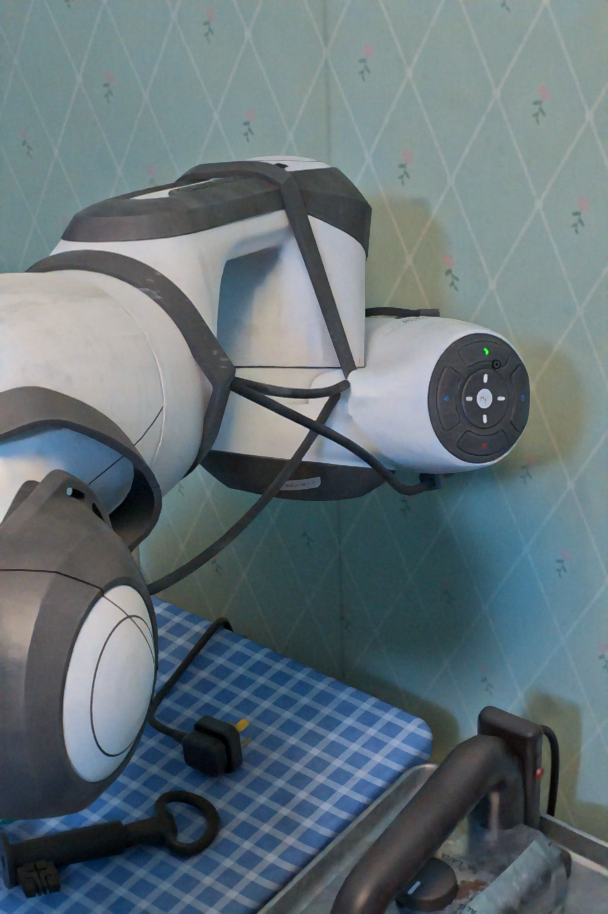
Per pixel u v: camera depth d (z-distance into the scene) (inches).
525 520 51.98
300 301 38.85
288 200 37.54
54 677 24.08
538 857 47.17
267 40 50.02
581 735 54.39
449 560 54.55
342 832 49.89
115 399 28.98
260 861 48.75
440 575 55.07
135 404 29.51
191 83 52.45
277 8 49.32
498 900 46.04
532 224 47.30
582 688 53.52
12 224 60.11
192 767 51.48
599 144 45.00
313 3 48.50
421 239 49.79
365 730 52.97
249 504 59.01
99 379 28.66
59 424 26.93
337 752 52.22
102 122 55.40
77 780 24.85
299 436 38.96
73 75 55.28
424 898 45.16
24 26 55.64
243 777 51.48
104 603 24.96
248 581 60.76
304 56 49.48
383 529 55.71
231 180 36.83
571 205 46.30
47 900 47.82
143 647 25.57
